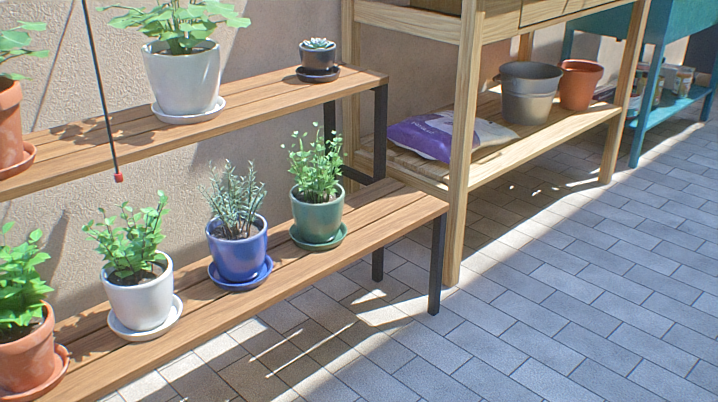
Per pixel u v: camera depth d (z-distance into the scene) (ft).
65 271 4.841
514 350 5.219
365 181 5.688
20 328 3.226
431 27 5.162
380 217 4.916
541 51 8.766
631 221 7.121
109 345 3.591
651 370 5.018
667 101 9.129
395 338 5.346
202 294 4.020
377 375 4.958
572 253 6.529
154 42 4.218
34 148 3.627
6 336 3.193
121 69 4.605
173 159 5.178
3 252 3.187
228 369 5.011
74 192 4.674
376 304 5.759
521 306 5.741
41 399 3.228
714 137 9.337
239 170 5.706
